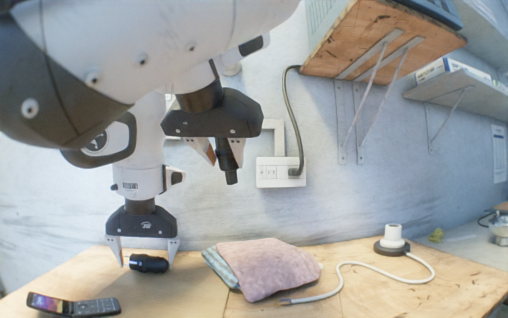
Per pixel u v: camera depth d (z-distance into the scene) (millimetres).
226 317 262
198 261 449
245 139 284
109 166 507
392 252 431
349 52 452
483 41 621
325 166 590
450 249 435
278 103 581
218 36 87
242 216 551
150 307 258
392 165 624
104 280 311
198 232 532
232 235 544
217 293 321
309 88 597
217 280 367
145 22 59
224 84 564
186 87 189
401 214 620
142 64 69
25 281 414
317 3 474
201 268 415
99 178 501
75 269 319
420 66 471
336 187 591
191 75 181
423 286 282
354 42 408
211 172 546
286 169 537
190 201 534
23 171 453
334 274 387
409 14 287
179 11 65
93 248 446
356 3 288
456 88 503
